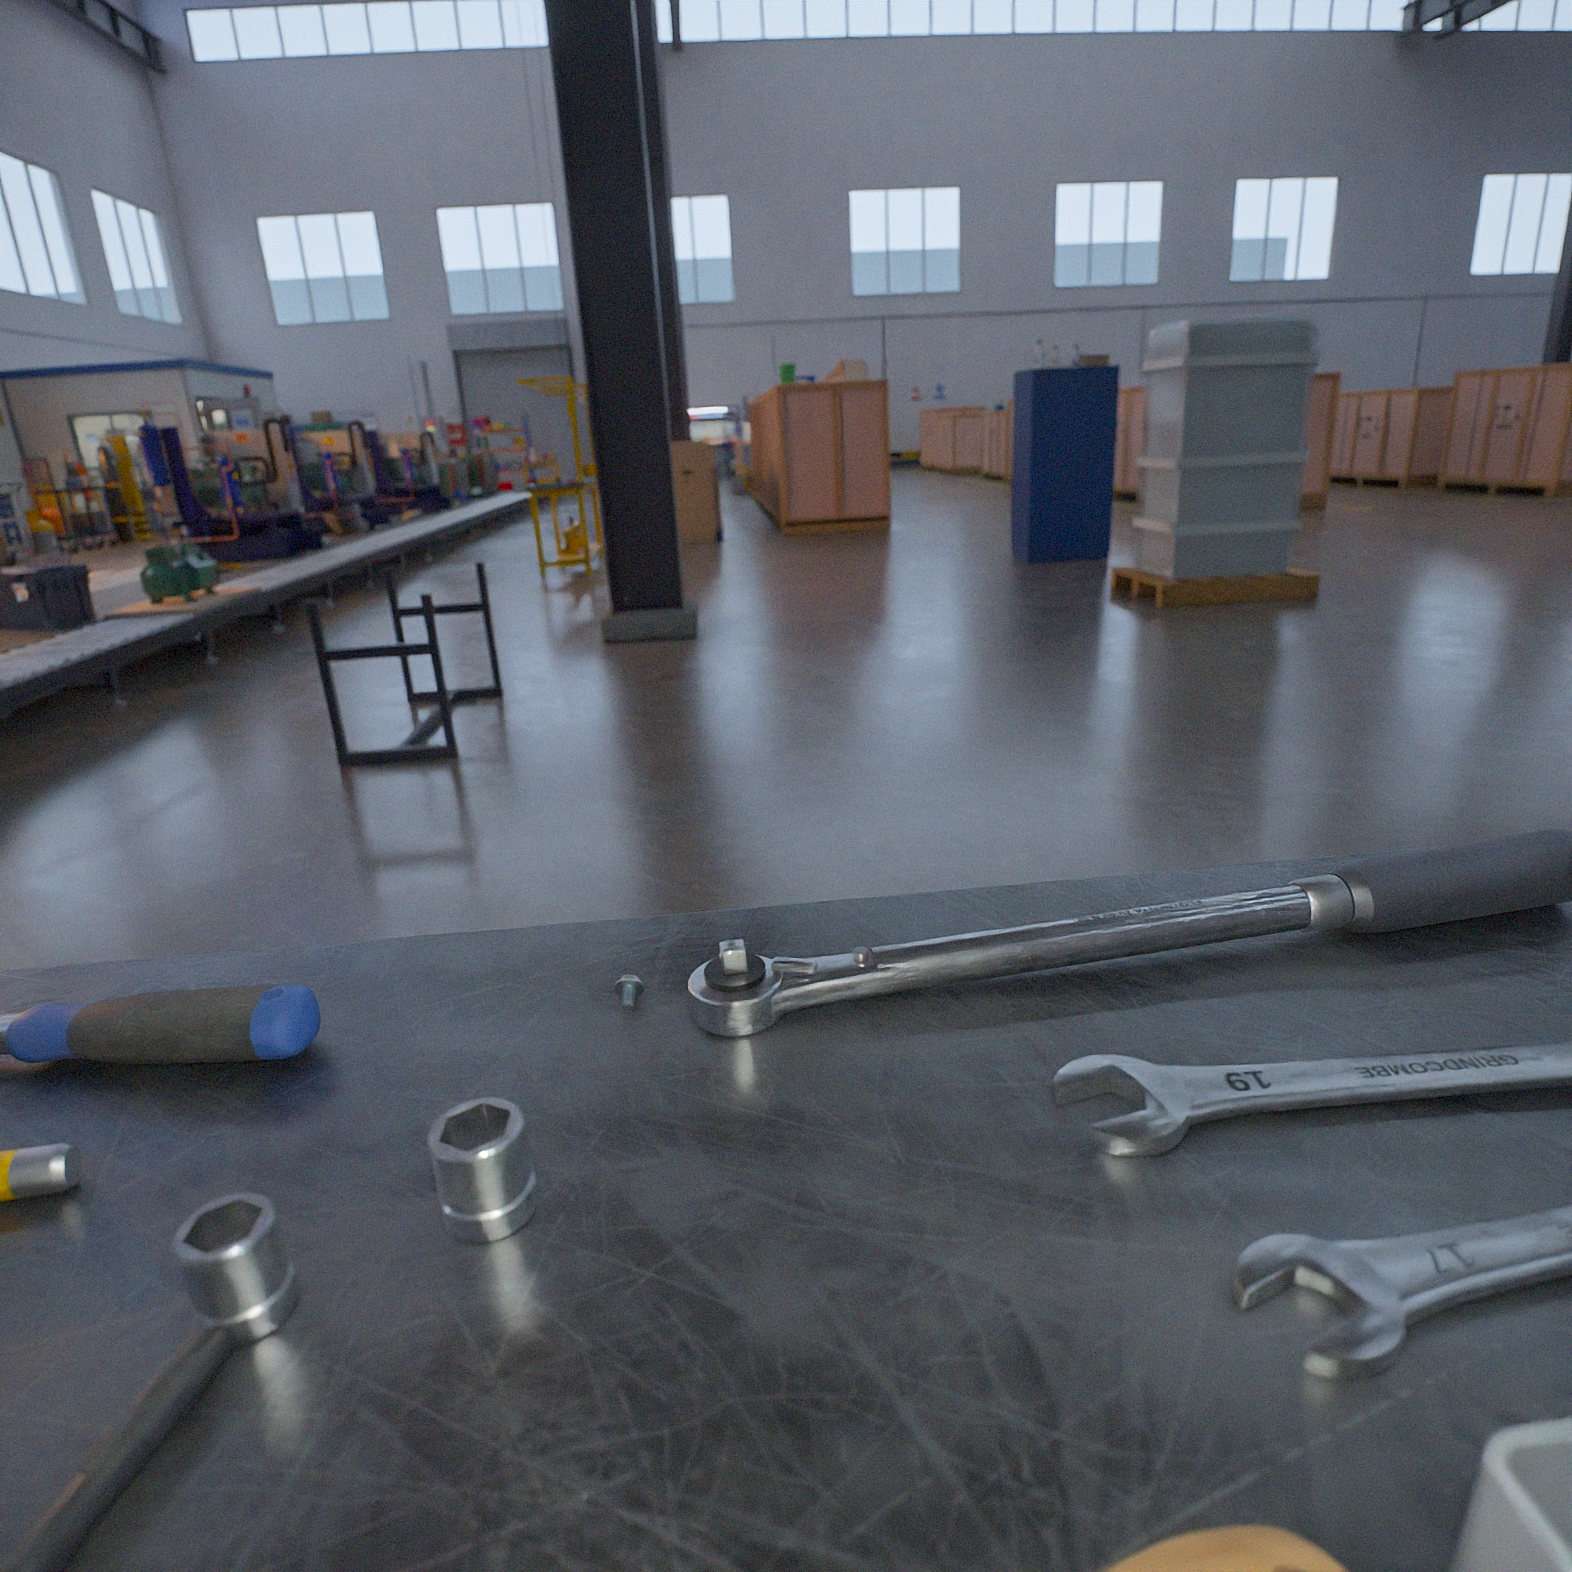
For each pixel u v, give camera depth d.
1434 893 0.410
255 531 8.234
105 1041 0.366
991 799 2.731
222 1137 0.334
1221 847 2.354
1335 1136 0.307
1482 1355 0.233
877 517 9.828
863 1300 0.259
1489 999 0.372
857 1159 0.310
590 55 4.429
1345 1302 0.244
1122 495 12.236
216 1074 0.369
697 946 0.445
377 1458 0.224
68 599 5.022
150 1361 0.250
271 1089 0.359
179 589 5.265
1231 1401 0.226
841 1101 0.337
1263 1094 0.317
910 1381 0.236
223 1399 0.239
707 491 9.528
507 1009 0.403
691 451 9.425
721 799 2.841
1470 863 0.416
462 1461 0.222
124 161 19.639
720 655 4.688
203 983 0.435
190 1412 0.236
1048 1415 0.226
